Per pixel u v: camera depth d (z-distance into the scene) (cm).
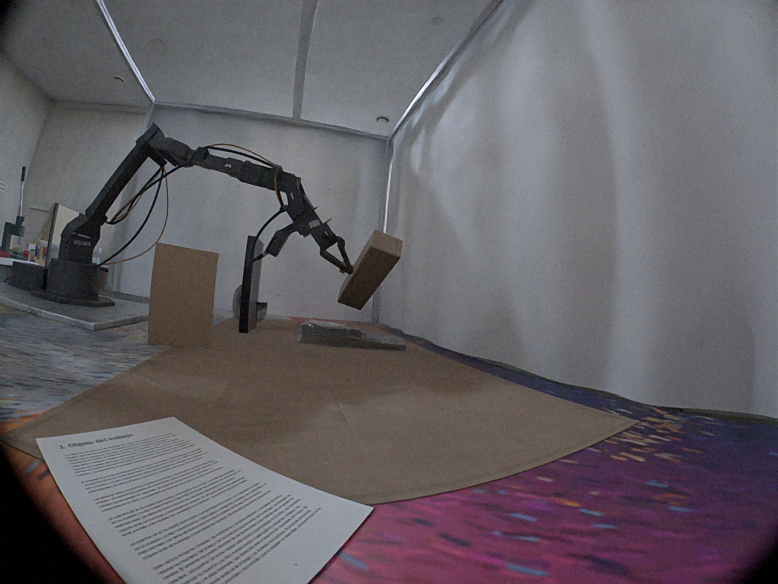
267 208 114.9
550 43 47.8
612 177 36.9
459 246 70.5
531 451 19.1
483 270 62.0
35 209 251.5
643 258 30.6
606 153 38.1
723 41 21.2
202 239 102.2
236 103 369.1
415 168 106.6
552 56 47.3
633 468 14.5
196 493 9.9
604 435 20.3
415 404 30.0
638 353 28.8
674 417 21.0
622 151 35.3
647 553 7.0
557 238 43.5
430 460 18.2
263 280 110.0
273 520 9.8
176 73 288.5
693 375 22.9
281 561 7.4
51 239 134.0
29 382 11.0
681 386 23.6
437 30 256.1
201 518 8.3
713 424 17.3
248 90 342.8
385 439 21.1
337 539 9.5
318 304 117.1
